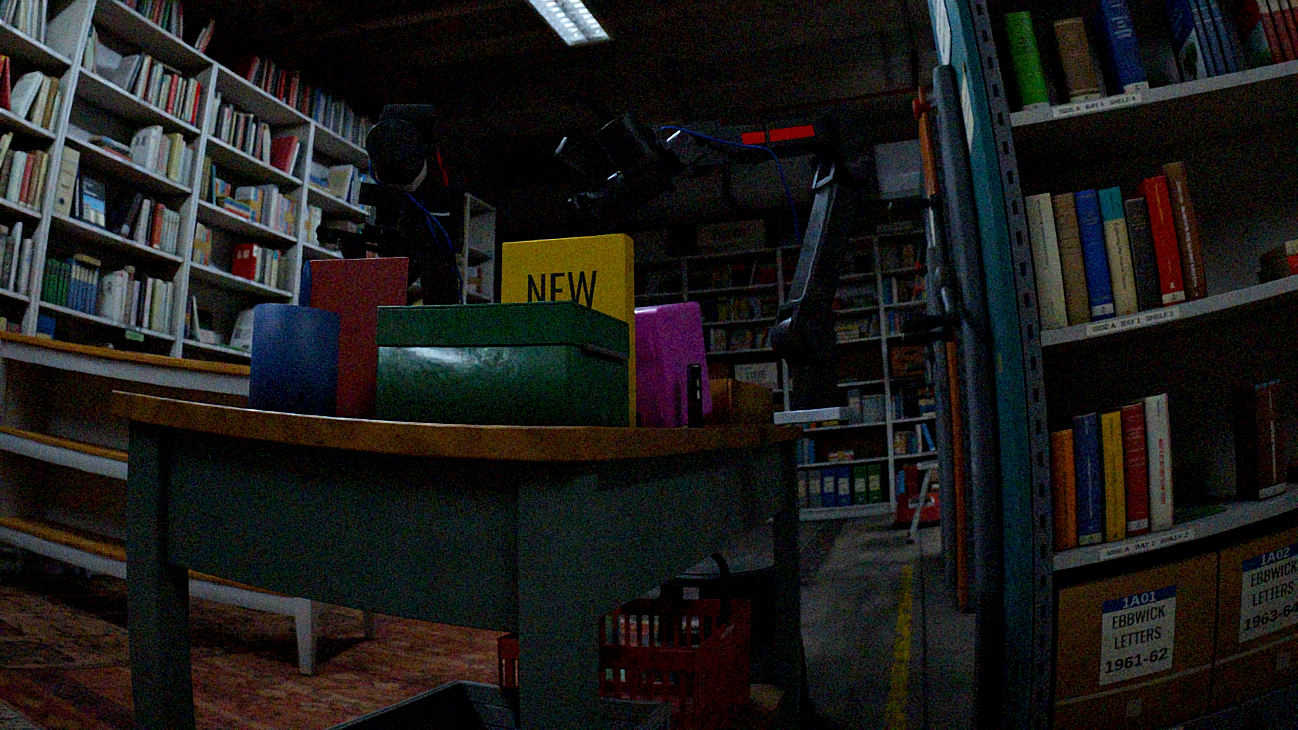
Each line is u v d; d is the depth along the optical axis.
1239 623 0.847
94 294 2.998
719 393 1.271
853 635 2.340
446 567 0.560
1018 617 0.992
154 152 3.468
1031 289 1.211
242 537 0.616
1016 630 0.993
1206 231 1.387
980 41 1.406
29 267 2.697
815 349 1.085
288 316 0.705
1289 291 1.044
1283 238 1.315
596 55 6.143
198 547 0.623
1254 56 1.335
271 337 0.696
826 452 6.442
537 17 5.103
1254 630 0.828
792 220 7.119
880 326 6.539
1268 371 1.225
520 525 0.550
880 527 5.126
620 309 0.810
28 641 1.510
